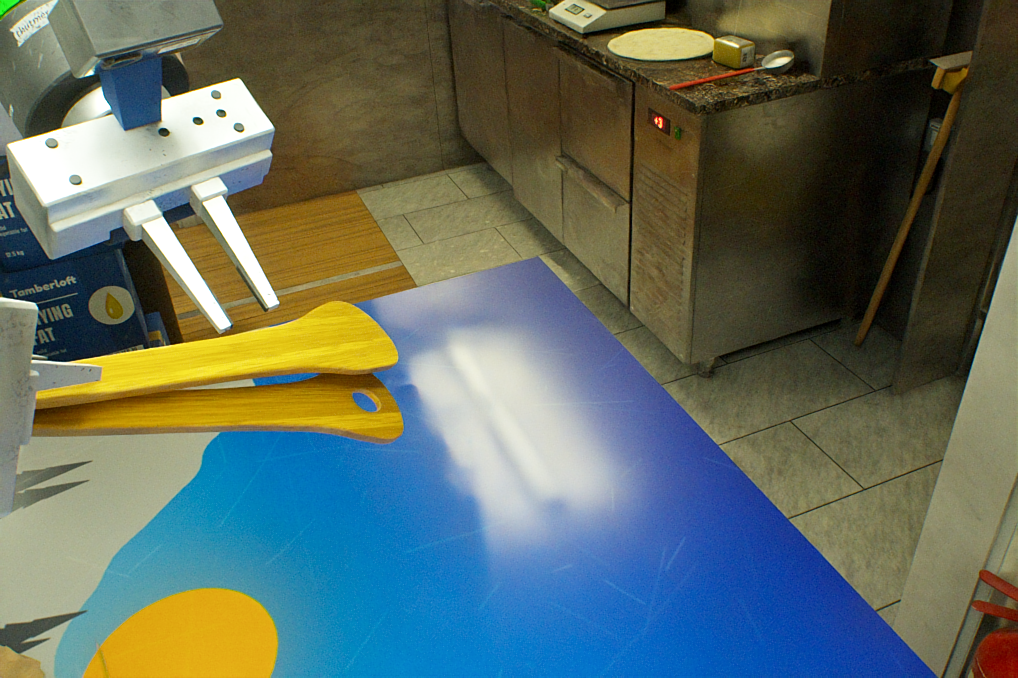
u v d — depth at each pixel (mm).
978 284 2344
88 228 472
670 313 2450
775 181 2227
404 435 1099
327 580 912
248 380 1219
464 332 1286
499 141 3414
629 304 2700
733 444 2333
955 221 2174
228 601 897
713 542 922
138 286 2551
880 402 2439
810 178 2268
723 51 2214
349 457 1071
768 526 936
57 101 473
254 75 3460
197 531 983
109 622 885
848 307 2593
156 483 1054
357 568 923
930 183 2405
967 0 2144
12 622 892
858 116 2222
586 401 1133
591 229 2799
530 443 1072
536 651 825
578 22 2555
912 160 2378
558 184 2960
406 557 932
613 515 963
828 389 2501
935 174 2368
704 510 961
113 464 1088
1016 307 1193
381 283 3167
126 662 843
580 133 2684
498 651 827
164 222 484
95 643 864
